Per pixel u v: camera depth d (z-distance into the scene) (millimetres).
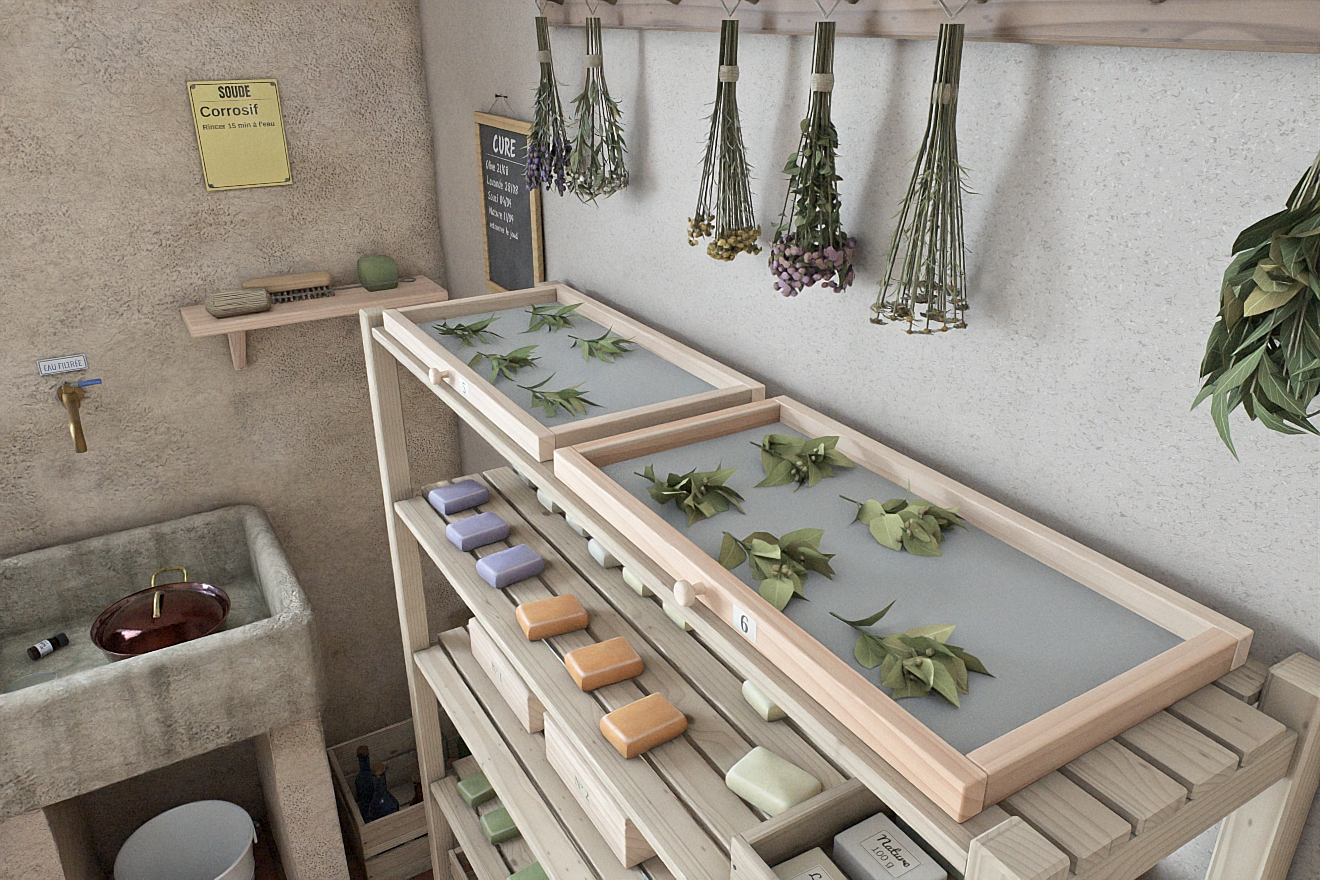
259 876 2276
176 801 2339
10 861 1650
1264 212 680
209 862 2199
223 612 1882
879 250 1013
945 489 930
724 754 1070
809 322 1137
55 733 1567
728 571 791
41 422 1896
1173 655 688
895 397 1040
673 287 1382
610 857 1318
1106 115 765
